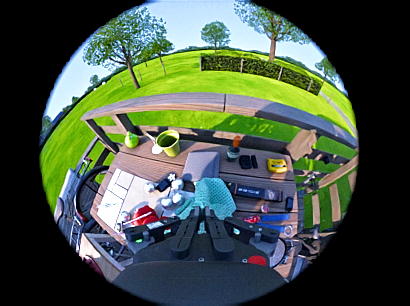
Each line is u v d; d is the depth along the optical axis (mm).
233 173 369
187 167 378
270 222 244
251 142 496
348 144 155
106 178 393
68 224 313
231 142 537
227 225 85
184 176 365
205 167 364
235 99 301
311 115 247
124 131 567
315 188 635
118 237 236
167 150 383
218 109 299
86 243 177
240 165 379
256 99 300
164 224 78
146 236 57
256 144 498
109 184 372
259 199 293
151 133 638
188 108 321
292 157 398
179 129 549
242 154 410
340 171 344
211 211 126
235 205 300
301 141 321
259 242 52
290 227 213
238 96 314
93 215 275
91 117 479
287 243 181
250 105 277
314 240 82
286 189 297
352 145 138
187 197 331
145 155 454
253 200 300
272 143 457
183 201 298
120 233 231
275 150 490
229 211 257
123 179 385
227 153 381
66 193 397
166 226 78
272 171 339
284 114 247
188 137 589
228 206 274
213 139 553
